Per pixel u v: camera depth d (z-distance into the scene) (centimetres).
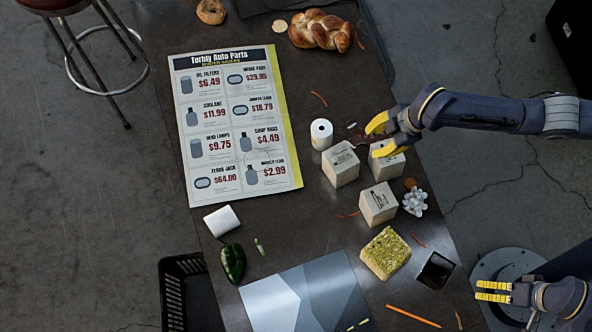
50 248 223.5
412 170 144.6
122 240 228.3
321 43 147.1
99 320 217.8
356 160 131.7
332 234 136.4
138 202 234.0
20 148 234.1
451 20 284.0
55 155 235.2
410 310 133.4
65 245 224.6
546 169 265.3
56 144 236.7
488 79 276.3
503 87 276.0
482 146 264.4
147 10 148.2
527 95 276.5
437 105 97.4
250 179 137.1
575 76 278.4
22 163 232.3
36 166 232.7
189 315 222.6
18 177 230.3
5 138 234.5
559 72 283.4
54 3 171.0
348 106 147.7
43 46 249.4
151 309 221.7
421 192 135.6
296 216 136.6
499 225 253.2
